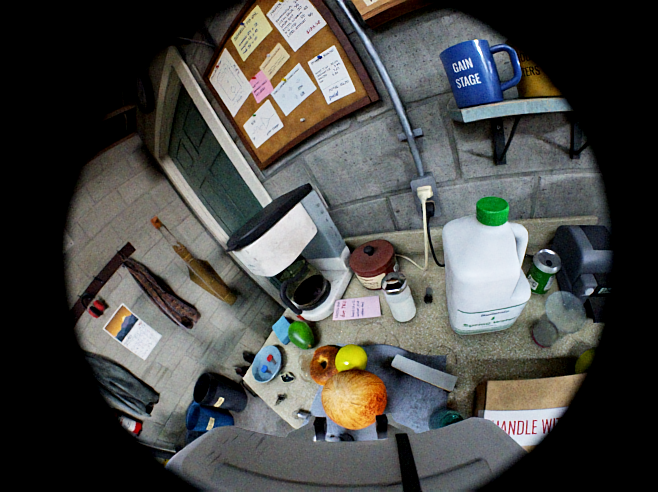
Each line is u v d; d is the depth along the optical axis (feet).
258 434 0.245
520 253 0.617
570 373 0.323
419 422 0.656
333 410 0.618
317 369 1.145
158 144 2.156
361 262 1.567
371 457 0.187
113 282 2.114
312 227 1.438
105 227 1.963
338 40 0.623
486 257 0.574
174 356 3.131
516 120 0.436
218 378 4.034
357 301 1.556
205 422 2.613
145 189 2.782
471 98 0.482
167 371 2.842
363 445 0.224
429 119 0.887
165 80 1.021
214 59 0.821
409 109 0.903
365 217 1.773
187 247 3.878
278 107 1.157
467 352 0.827
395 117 0.977
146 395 1.941
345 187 1.611
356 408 0.603
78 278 1.326
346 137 1.238
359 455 0.196
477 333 0.853
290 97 1.059
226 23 0.555
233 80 1.007
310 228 1.418
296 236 1.293
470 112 0.471
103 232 1.919
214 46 0.731
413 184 1.148
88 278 1.556
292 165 1.647
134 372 2.083
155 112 1.584
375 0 0.323
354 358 0.989
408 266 1.645
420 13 0.364
